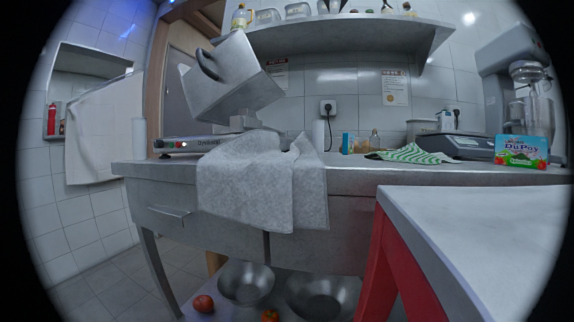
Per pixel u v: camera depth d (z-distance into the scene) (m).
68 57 1.050
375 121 0.846
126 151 1.109
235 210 0.254
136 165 0.330
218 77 0.328
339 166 0.230
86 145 0.748
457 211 0.079
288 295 0.606
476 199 0.094
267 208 0.231
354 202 0.235
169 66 1.516
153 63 1.234
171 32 1.402
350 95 0.858
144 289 0.755
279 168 0.233
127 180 0.368
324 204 0.226
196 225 0.314
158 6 1.110
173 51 1.517
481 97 0.658
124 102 1.035
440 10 0.626
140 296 0.689
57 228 0.518
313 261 0.262
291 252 0.269
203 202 0.279
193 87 0.350
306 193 0.232
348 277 0.694
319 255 0.258
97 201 0.896
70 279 0.497
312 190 0.229
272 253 0.278
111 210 1.017
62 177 0.607
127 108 1.074
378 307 0.141
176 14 1.155
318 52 0.863
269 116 0.979
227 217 0.262
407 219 0.081
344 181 0.223
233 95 0.351
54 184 0.538
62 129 0.611
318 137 0.654
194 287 0.889
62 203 0.593
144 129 0.427
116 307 0.531
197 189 0.279
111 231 0.991
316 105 0.908
